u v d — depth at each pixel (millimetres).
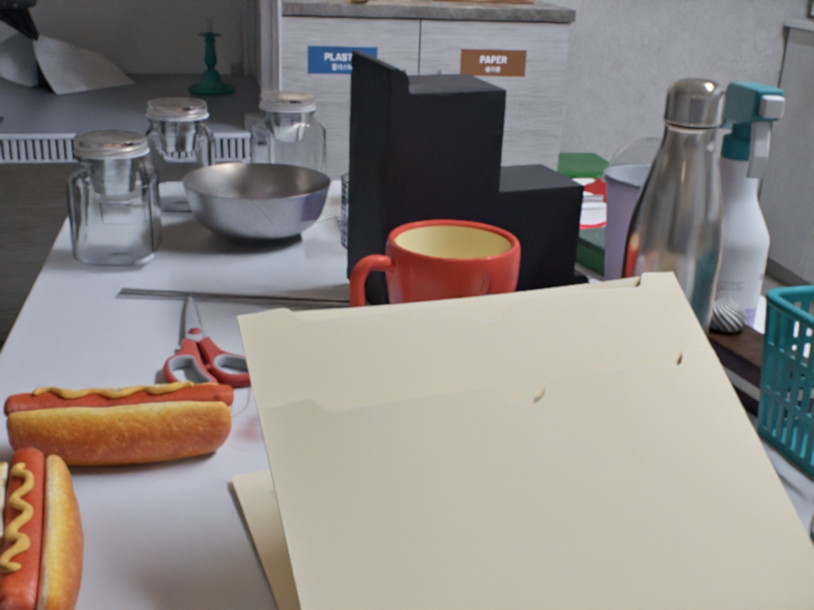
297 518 493
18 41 2014
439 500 509
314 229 1176
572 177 2902
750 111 796
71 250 1067
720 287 858
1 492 544
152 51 2276
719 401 599
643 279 643
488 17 2485
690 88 657
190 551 571
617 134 3190
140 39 2261
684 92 658
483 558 499
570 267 982
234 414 731
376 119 871
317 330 557
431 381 554
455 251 838
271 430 518
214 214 1053
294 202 1052
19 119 1736
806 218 3076
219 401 662
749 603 525
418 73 2526
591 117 3150
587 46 3059
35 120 1734
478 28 2502
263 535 583
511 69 2558
